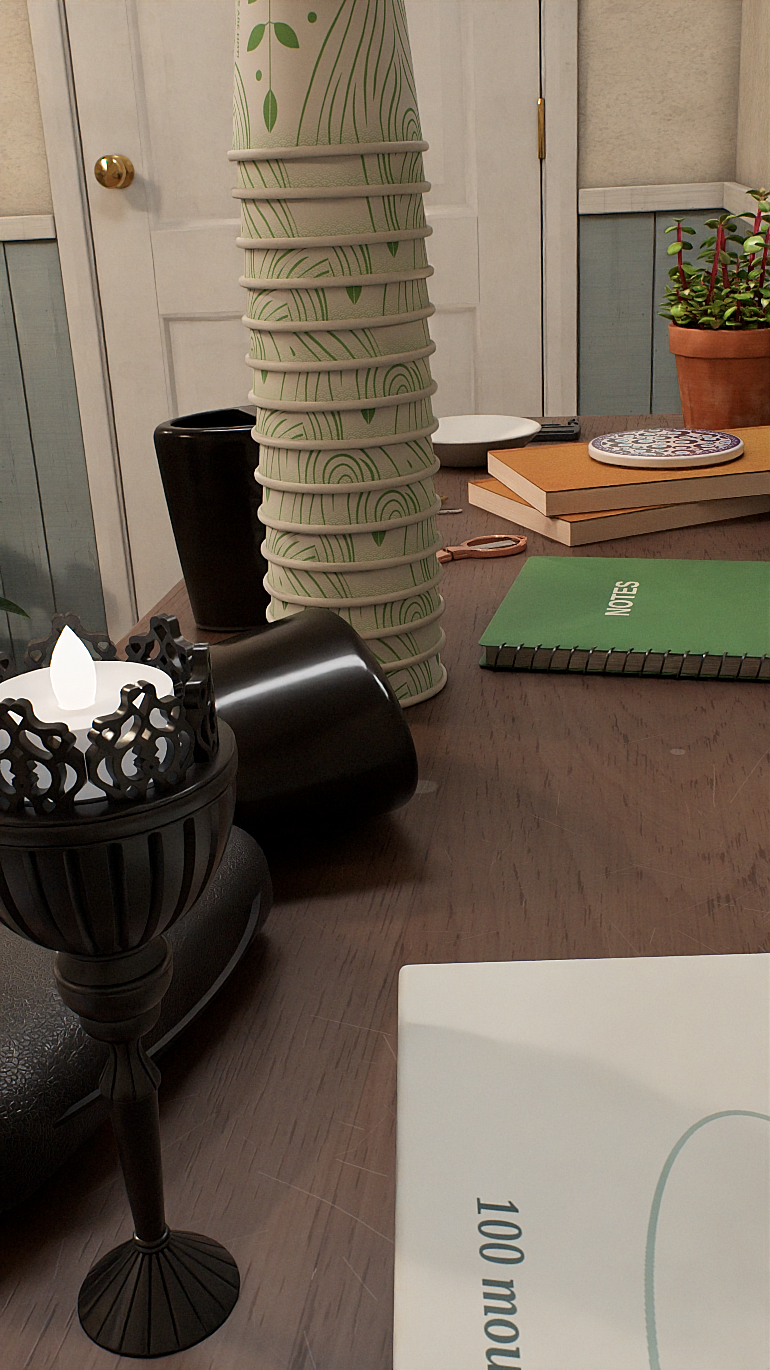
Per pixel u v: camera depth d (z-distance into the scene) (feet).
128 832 0.744
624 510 2.740
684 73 7.106
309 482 1.834
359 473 1.823
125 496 8.444
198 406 8.178
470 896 1.455
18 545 8.653
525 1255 0.674
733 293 3.477
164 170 7.727
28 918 0.772
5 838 0.740
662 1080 0.794
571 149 7.278
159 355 8.089
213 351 8.043
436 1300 0.650
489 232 7.546
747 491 2.788
